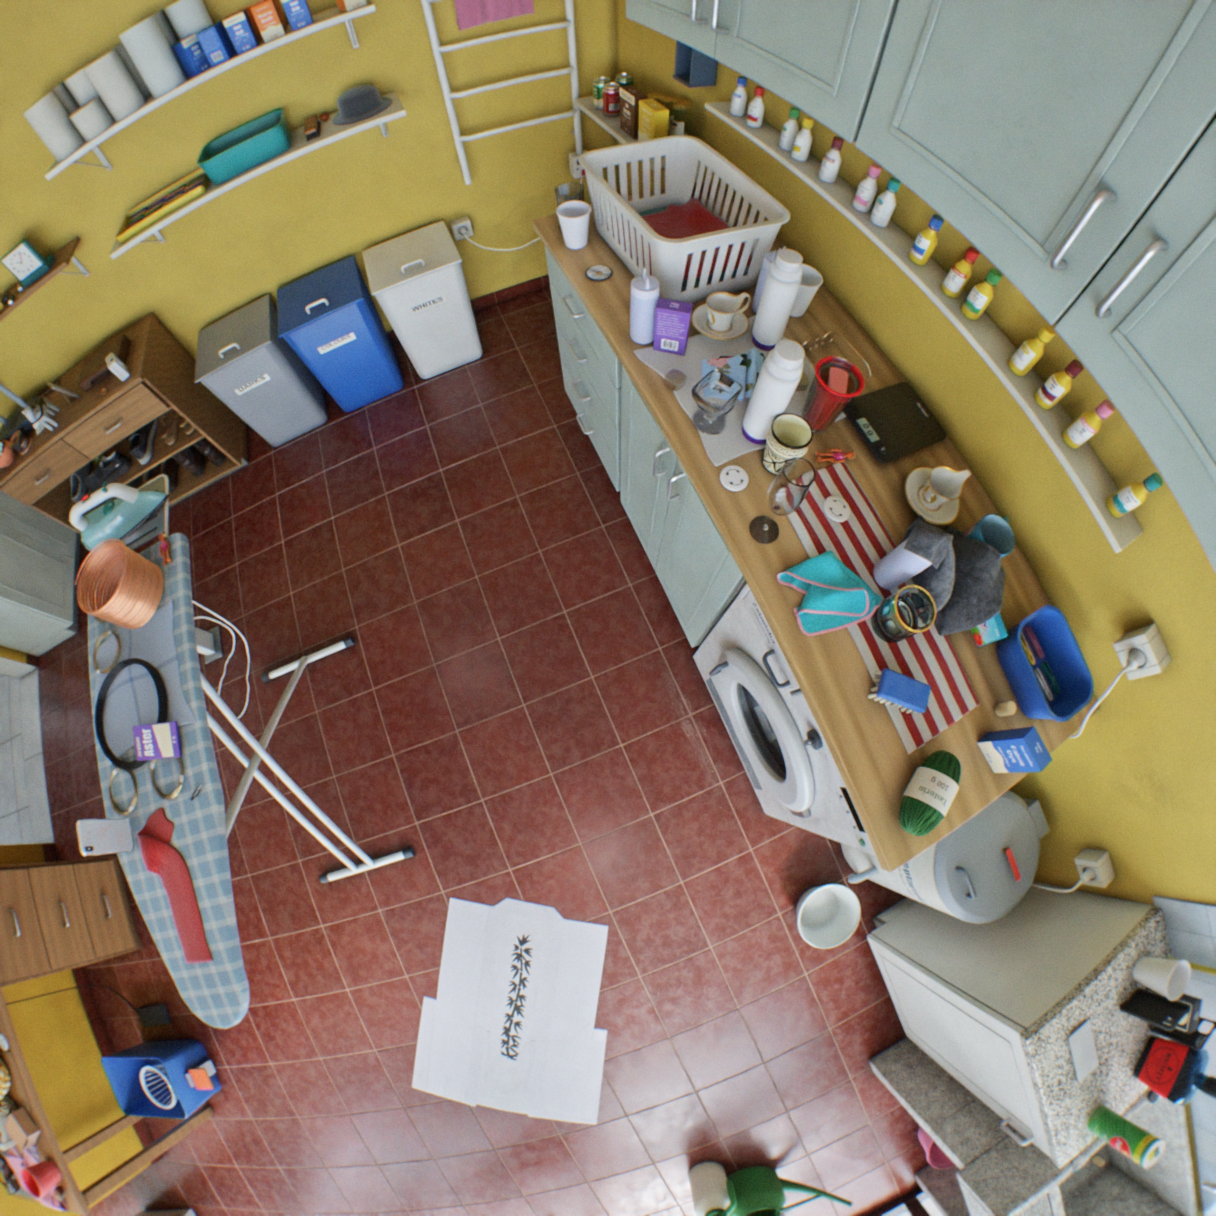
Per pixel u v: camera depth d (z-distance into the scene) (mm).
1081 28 200
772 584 907
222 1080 1225
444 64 1251
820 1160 1101
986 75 322
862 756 798
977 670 833
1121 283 306
